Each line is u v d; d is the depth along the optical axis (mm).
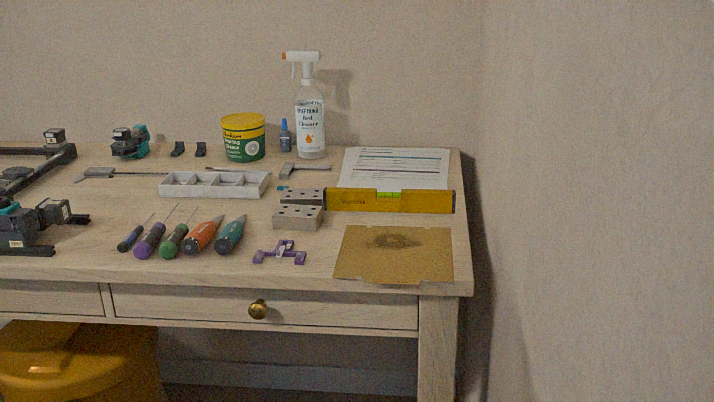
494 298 996
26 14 1488
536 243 634
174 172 1315
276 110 1515
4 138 1626
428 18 1391
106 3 1457
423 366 1038
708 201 251
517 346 744
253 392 1835
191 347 1832
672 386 282
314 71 1467
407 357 1762
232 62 1480
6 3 1483
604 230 395
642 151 329
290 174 1345
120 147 1409
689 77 272
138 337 1417
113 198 1257
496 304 967
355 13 1404
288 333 1774
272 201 1225
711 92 250
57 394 1298
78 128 1591
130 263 1017
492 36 1124
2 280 1089
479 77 1389
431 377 1046
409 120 1489
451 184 1280
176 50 1483
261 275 979
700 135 259
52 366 1317
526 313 685
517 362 741
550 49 584
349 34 1424
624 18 364
